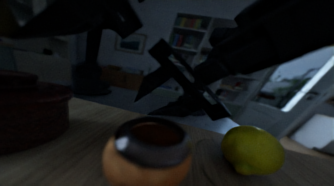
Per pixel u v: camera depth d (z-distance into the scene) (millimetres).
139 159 67
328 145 1551
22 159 107
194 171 134
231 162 146
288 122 1122
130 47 1971
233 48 105
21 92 100
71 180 97
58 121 137
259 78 1548
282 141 1750
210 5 1559
